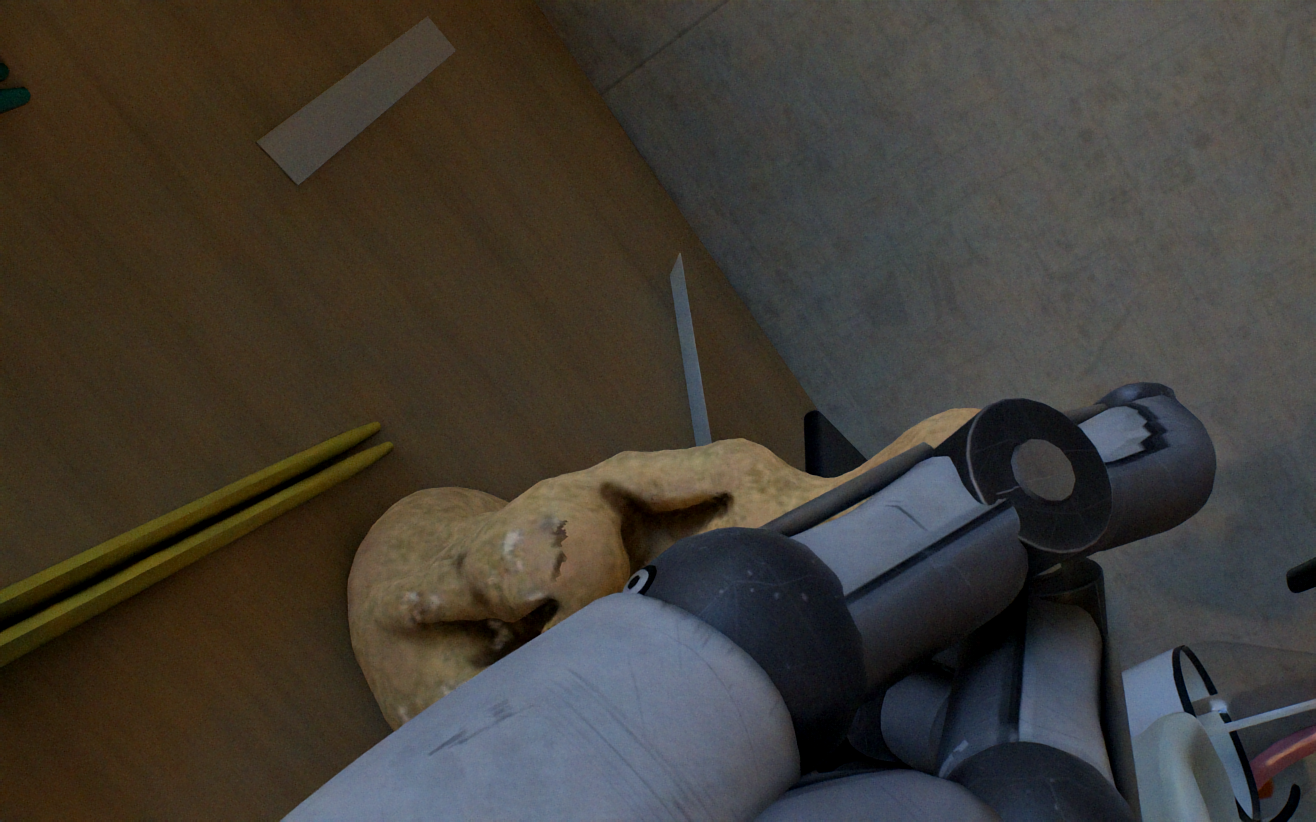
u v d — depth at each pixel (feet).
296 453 0.615
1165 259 1.205
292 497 0.585
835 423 1.411
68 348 0.549
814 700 0.224
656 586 0.235
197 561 0.556
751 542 0.239
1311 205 1.140
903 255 1.278
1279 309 1.200
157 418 0.574
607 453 0.916
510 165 0.994
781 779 0.205
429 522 0.611
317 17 0.848
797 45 1.192
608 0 1.220
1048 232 1.223
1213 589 1.390
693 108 1.256
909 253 1.275
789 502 0.563
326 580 0.618
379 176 0.824
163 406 0.580
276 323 0.673
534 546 0.543
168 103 0.679
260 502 0.571
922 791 0.208
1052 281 1.249
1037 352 1.295
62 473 0.518
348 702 0.594
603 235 1.085
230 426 0.610
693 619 0.218
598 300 1.018
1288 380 1.236
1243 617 1.399
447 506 0.636
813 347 1.366
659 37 1.226
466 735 0.190
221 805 0.511
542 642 0.217
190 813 0.497
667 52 1.232
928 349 1.328
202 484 0.579
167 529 0.510
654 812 0.182
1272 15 1.065
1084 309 1.255
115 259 0.596
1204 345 1.240
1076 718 0.254
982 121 1.182
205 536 0.526
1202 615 1.413
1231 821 0.642
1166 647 1.450
